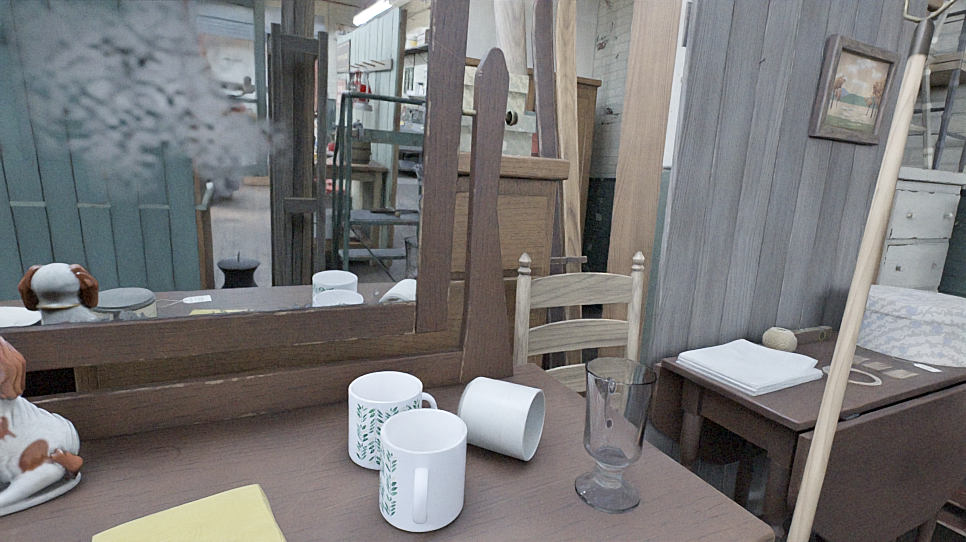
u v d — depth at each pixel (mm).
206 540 432
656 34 1668
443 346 1110
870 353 1324
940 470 1190
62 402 561
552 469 574
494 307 795
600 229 4486
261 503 484
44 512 460
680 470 586
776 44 1244
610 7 4266
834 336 1468
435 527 460
